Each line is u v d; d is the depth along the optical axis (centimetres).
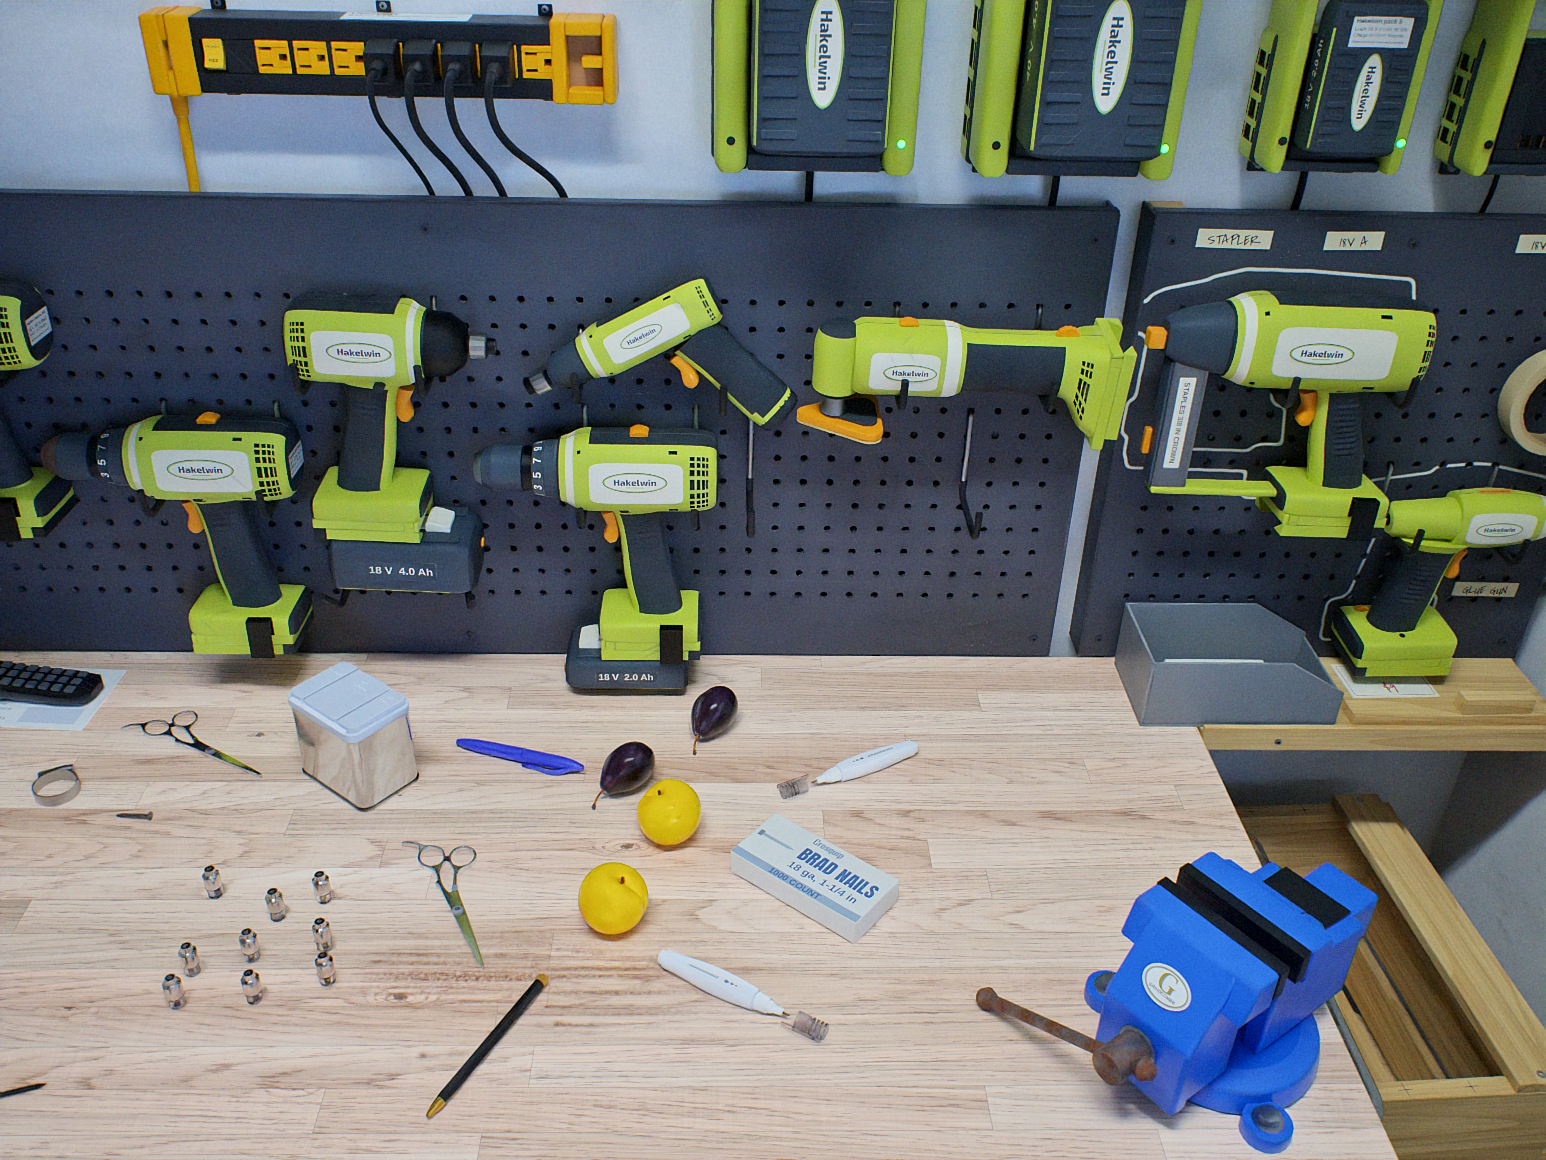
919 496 131.3
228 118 115.3
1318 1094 96.6
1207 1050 90.1
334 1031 99.2
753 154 111.3
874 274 119.5
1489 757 150.7
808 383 129.3
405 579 125.1
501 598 136.3
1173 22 100.2
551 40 108.7
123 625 136.9
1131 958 92.7
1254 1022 94.9
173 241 116.5
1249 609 137.2
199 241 116.5
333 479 124.1
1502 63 108.6
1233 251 119.1
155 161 117.0
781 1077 96.7
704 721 126.7
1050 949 107.5
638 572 128.5
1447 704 134.1
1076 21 99.9
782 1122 93.6
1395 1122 120.5
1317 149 109.4
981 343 115.9
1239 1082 94.3
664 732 129.4
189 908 109.0
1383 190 120.8
